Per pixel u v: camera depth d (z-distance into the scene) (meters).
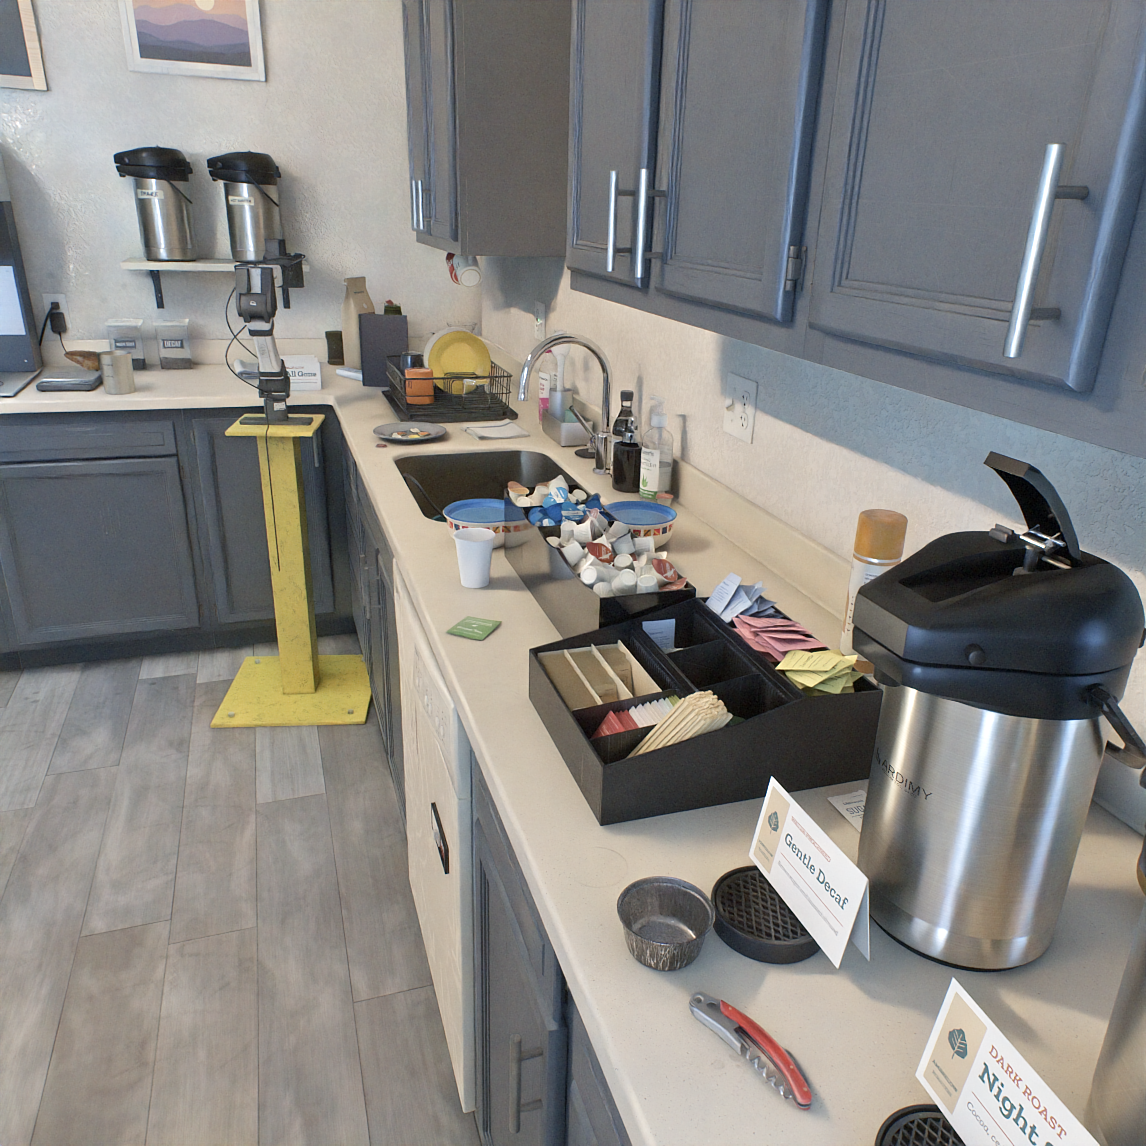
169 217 3.120
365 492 2.422
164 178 3.059
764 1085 0.698
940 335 0.763
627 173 1.377
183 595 3.167
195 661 3.265
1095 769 0.749
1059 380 0.656
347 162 3.411
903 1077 0.709
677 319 1.284
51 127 3.114
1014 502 1.143
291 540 2.850
